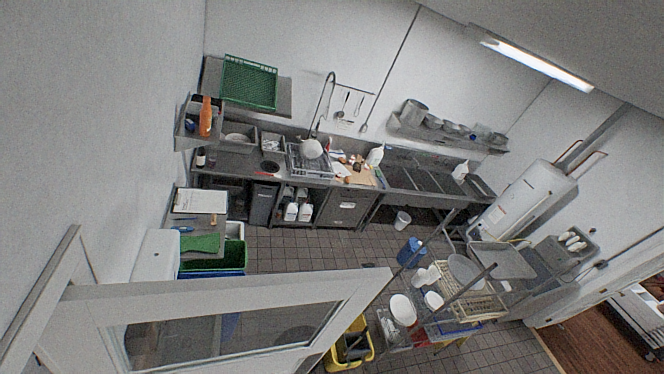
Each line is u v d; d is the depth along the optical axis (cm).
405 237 420.6
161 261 113.0
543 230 364.9
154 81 106.1
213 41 247.4
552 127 368.5
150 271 108.6
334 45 275.4
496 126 413.1
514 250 221.5
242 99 250.0
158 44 105.6
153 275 107.8
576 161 339.3
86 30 54.5
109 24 63.8
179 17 136.7
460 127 373.8
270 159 300.4
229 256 239.4
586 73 124.6
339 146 361.9
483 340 327.6
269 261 305.1
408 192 352.2
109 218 77.5
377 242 390.1
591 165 325.0
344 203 339.9
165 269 111.2
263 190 297.6
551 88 374.9
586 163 329.7
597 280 307.6
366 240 385.2
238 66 259.5
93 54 58.3
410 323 232.4
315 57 278.9
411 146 398.3
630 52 35.1
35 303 45.6
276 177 280.6
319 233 363.4
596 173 319.9
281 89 272.8
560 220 348.2
